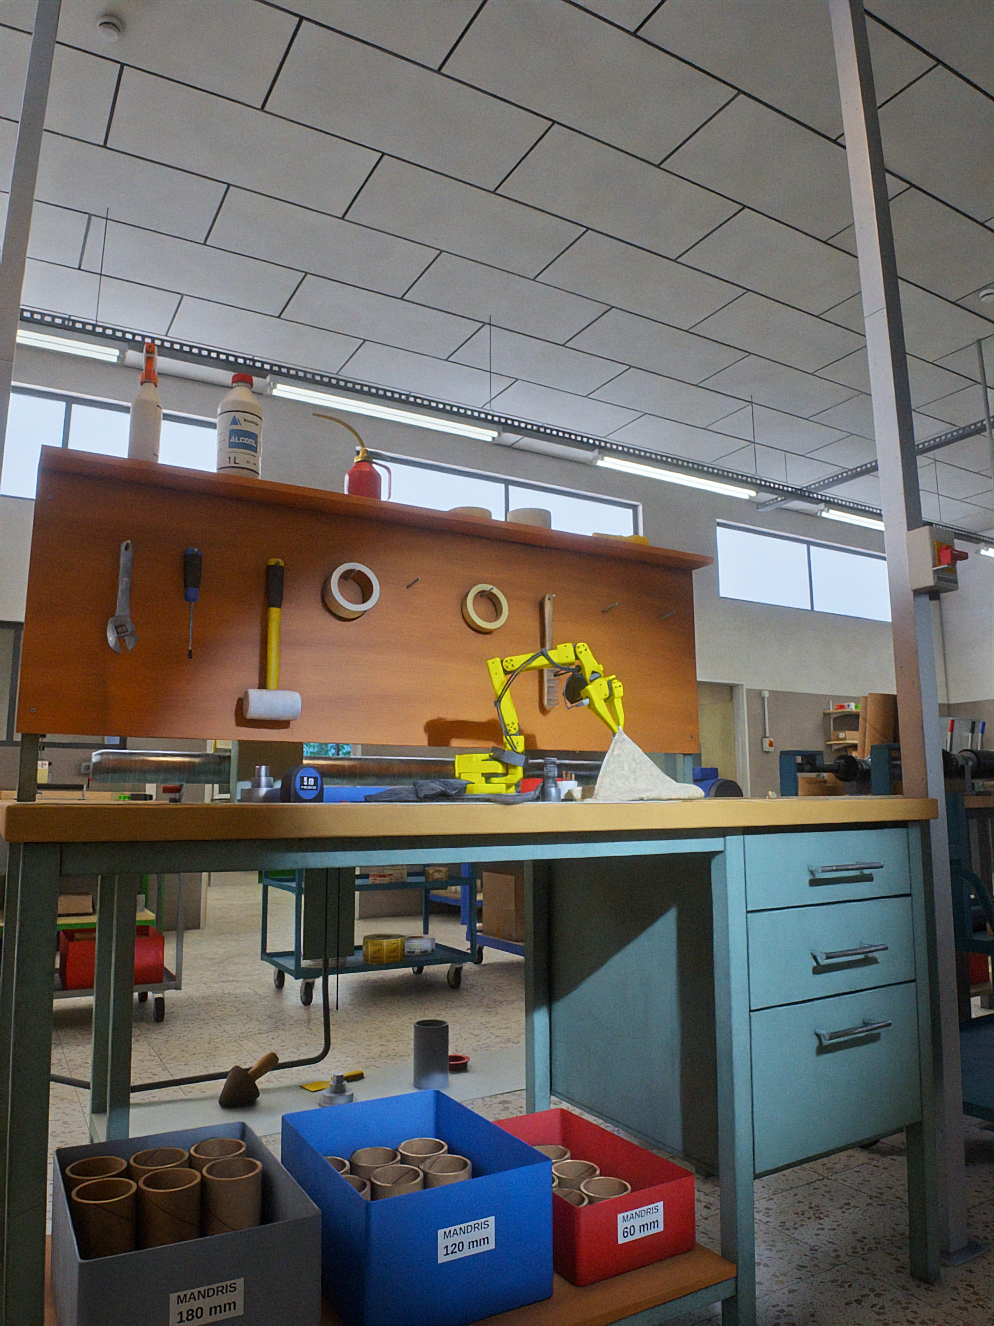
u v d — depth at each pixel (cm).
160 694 165.7
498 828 123.2
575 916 189.4
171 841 105.1
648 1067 165.5
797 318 595.5
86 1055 310.9
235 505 177.8
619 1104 171.8
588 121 418.3
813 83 392.1
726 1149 141.3
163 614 167.9
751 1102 142.6
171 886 622.5
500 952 534.5
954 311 582.4
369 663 187.5
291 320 596.9
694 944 157.7
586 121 418.3
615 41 371.0
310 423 724.6
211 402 685.7
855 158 209.1
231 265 532.9
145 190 462.6
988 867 572.5
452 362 658.8
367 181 460.9
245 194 468.3
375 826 114.4
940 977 176.4
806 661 977.4
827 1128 150.1
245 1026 356.3
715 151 437.4
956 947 198.4
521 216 490.0
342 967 397.5
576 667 165.5
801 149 434.7
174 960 503.0
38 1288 90.8
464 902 655.2
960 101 399.7
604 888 181.5
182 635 169.2
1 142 422.5
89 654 160.4
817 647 989.6
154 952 366.7
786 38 367.6
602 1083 176.9
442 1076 216.6
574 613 215.6
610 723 162.2
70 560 160.9
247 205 477.4
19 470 619.2
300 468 714.9
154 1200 122.5
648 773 159.5
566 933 191.7
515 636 206.3
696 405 731.3
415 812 117.4
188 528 172.5
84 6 347.3
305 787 153.2
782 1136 144.9
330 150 436.6
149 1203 122.7
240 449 173.6
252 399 177.1
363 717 185.1
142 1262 102.3
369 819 114.1
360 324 603.3
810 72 385.8
